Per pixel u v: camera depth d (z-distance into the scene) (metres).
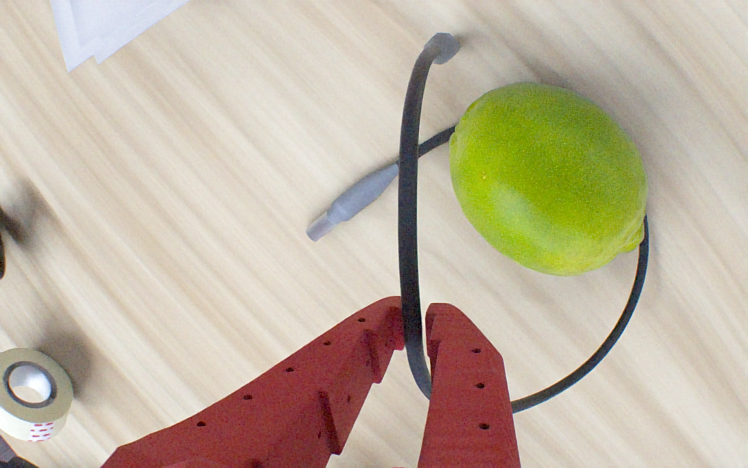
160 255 0.249
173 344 0.261
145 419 0.281
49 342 0.287
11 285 0.284
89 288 0.267
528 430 0.229
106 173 0.246
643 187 0.154
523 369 0.223
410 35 0.199
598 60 0.185
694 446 0.213
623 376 0.213
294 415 0.086
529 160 0.148
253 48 0.214
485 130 0.157
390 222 0.220
